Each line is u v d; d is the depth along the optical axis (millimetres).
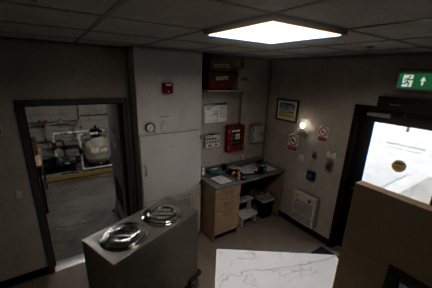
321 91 3474
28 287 2865
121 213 4139
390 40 1793
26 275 2939
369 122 3111
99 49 2737
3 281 2822
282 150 4231
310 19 1232
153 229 2278
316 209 3779
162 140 3158
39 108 5713
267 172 4087
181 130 3286
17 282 2905
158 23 1436
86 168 5895
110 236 2134
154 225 2332
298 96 3806
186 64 3079
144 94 2892
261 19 1189
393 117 2884
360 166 3281
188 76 3136
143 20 1378
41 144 5919
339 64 3209
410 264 796
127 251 1989
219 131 3948
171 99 3093
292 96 3899
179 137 3282
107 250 1989
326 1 924
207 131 3821
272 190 4487
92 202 4756
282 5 1005
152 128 3024
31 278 2979
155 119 3047
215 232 3684
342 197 3452
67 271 3109
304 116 3766
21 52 2386
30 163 2656
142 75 2823
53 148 5665
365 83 2980
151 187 3250
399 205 800
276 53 3117
